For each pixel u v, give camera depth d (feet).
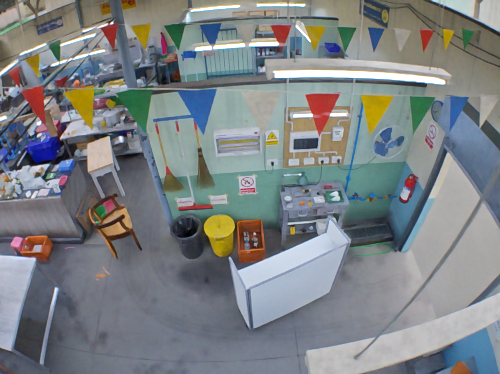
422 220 11.049
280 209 13.008
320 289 10.668
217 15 24.274
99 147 15.871
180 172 11.645
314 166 11.795
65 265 12.856
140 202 15.953
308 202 11.397
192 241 12.247
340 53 17.264
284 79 9.251
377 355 2.594
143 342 10.201
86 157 18.281
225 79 9.453
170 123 10.135
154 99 9.453
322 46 18.331
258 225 13.700
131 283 12.243
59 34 23.152
